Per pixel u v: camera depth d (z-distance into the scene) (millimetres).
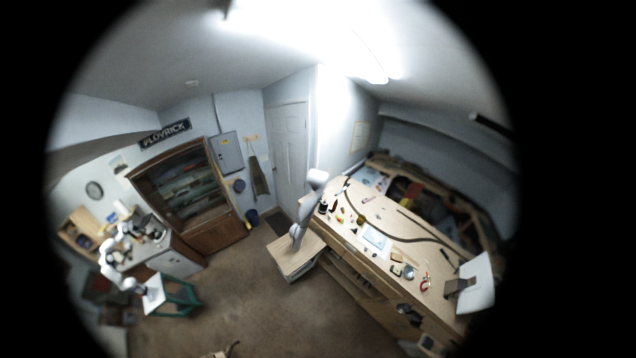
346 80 723
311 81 651
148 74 174
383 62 293
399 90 598
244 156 1596
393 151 2044
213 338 627
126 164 614
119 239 470
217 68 428
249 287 1276
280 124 1273
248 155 1557
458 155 696
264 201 2307
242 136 1424
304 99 792
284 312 992
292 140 1218
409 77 308
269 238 1948
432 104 487
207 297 1086
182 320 707
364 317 743
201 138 853
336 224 903
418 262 445
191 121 947
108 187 495
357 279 860
